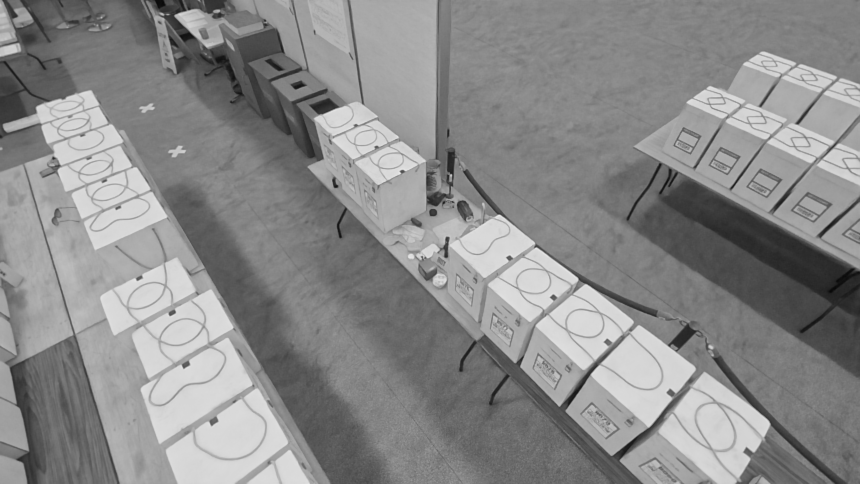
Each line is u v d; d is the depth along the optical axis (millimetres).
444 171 3233
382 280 3317
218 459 1444
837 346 2946
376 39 2964
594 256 3472
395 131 3409
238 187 4026
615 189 4002
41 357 2134
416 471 2438
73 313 2300
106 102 5002
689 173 3056
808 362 2869
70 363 2113
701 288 3265
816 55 5754
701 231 3651
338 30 3318
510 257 2018
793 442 1815
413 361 2877
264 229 3672
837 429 2586
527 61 5651
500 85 5247
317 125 2788
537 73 5441
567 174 4144
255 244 3561
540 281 1926
